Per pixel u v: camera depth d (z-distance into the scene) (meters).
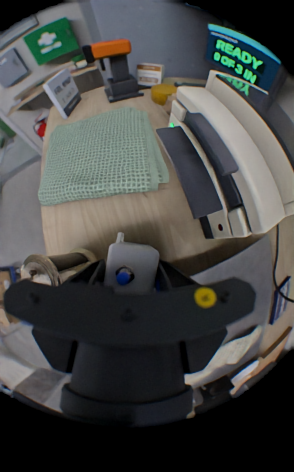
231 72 0.109
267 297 0.086
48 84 0.159
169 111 0.198
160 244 0.178
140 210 0.193
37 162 1.426
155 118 0.230
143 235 0.184
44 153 0.251
